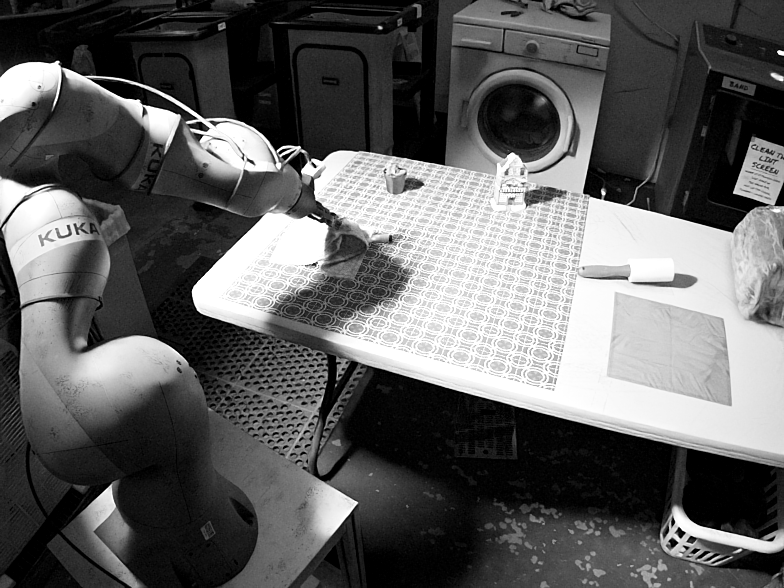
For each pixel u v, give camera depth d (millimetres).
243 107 3351
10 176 628
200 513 729
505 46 2208
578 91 2215
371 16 2241
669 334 1044
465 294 1141
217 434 1039
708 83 1933
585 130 2310
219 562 781
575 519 1488
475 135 2474
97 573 781
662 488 1547
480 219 1364
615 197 2943
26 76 569
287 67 2751
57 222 594
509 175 1349
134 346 621
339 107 2314
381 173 1547
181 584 765
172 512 693
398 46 2946
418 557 1412
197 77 2210
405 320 1079
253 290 1146
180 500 693
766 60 2078
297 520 901
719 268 1223
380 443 1717
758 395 908
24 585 1229
